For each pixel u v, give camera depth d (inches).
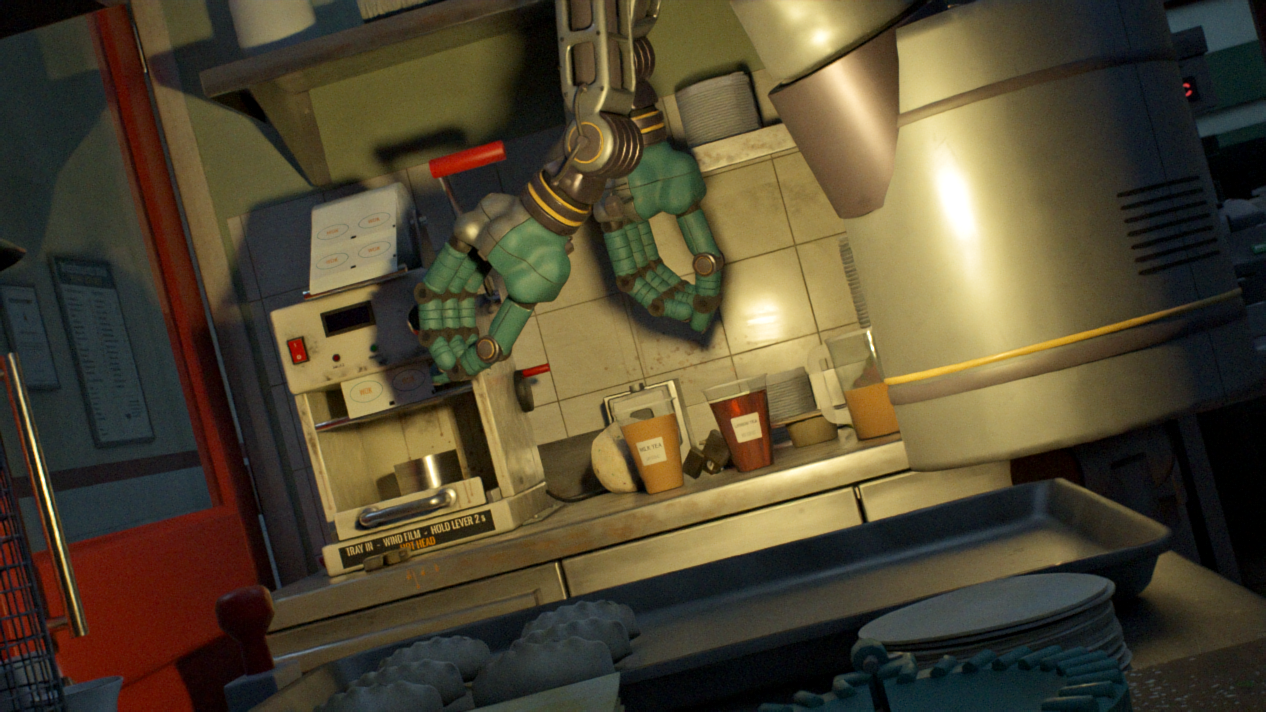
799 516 83.32
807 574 38.62
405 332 91.90
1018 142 58.45
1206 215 60.67
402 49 109.21
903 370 62.87
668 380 106.40
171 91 114.04
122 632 86.29
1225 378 59.41
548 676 30.09
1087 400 58.26
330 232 94.91
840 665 26.65
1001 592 22.85
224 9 114.24
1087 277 58.23
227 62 114.23
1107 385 58.17
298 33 105.76
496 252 78.99
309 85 112.35
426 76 112.96
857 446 85.21
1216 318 59.59
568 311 112.10
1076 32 58.65
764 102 110.85
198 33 114.42
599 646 30.80
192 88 114.47
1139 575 26.24
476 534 89.94
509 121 112.44
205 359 111.52
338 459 96.14
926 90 59.46
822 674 26.76
